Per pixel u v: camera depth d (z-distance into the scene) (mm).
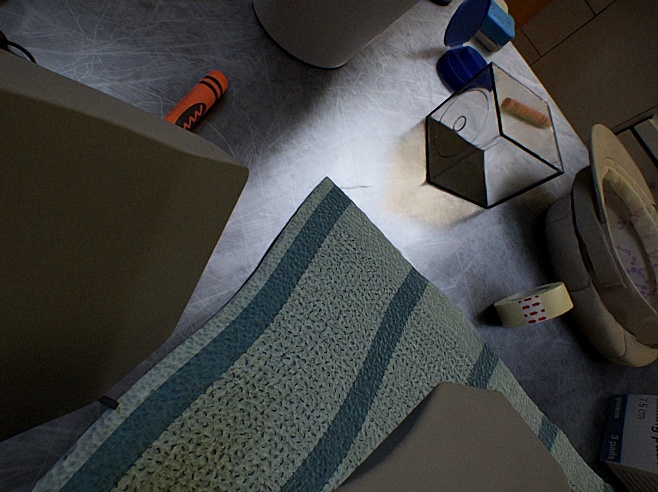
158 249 76
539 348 340
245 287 213
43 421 86
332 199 267
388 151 323
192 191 73
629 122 1838
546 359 340
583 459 324
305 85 297
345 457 213
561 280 376
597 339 360
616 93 1804
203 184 75
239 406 193
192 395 183
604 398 370
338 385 225
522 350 327
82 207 59
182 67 246
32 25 206
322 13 257
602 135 395
